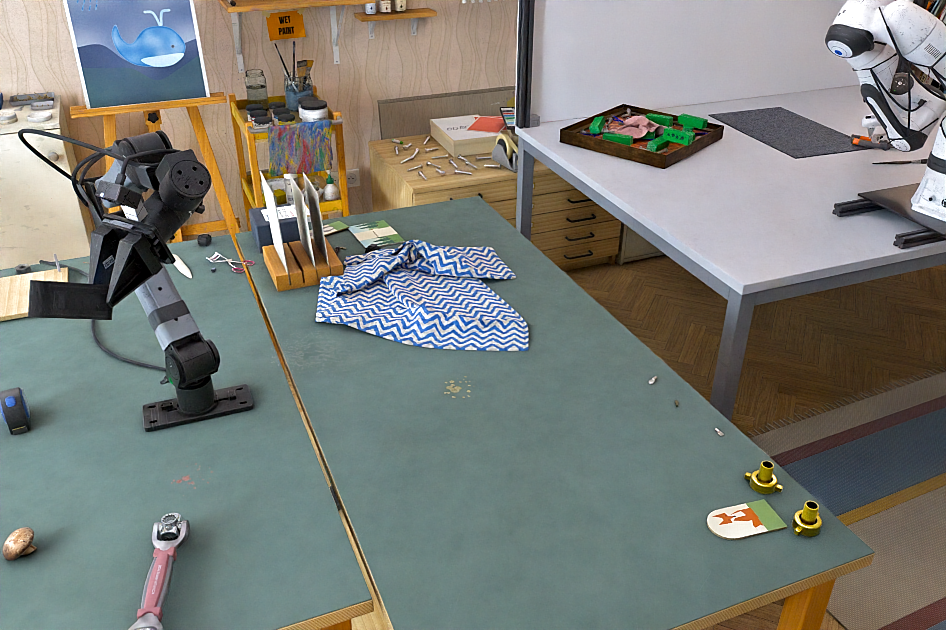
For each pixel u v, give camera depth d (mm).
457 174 3266
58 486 1337
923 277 3630
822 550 1225
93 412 1507
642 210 2308
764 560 1207
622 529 1260
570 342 1722
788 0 3149
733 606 1139
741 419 2744
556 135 2876
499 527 1262
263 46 3395
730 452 1418
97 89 2769
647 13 2954
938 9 3845
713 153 2722
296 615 1119
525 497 1320
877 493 2429
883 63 2222
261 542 1234
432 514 1286
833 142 2811
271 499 1313
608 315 1819
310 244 1904
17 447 1421
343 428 1470
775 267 2008
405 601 1140
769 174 2556
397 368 1635
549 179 3354
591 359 1666
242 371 1624
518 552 1219
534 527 1263
